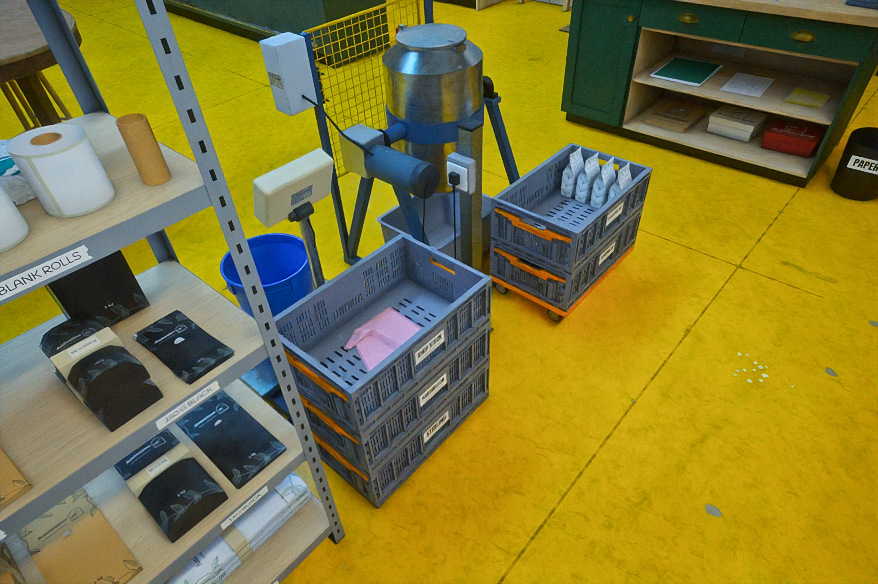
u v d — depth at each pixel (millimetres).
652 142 3643
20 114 3154
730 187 3243
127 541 1291
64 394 1098
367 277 1915
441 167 2323
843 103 2836
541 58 4888
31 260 784
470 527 1812
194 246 3018
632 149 3625
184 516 1271
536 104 4197
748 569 1693
